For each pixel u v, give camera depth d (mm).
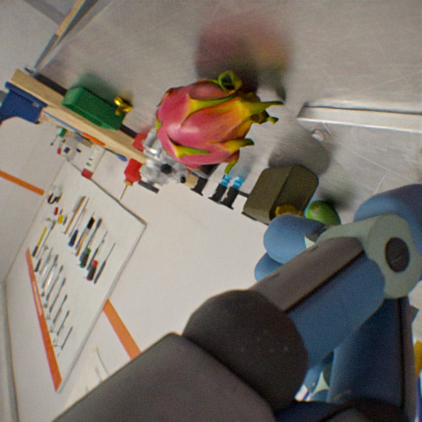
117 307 1333
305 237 93
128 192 1700
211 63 260
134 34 275
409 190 63
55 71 616
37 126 2861
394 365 51
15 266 2936
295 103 253
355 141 230
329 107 230
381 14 127
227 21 191
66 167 2927
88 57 412
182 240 1199
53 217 2500
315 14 148
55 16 2680
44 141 2928
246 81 260
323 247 54
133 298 1275
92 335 1392
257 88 262
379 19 130
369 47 150
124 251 1433
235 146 266
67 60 482
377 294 51
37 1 2571
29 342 1924
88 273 1494
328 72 189
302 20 157
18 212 2960
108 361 1227
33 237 2740
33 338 1898
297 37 173
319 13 146
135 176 1404
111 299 1394
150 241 1352
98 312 1406
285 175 408
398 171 236
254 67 231
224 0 172
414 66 144
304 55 186
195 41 236
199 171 496
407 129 179
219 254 1033
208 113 256
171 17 218
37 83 854
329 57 175
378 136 204
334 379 54
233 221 1048
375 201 62
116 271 1414
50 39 2716
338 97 210
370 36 142
